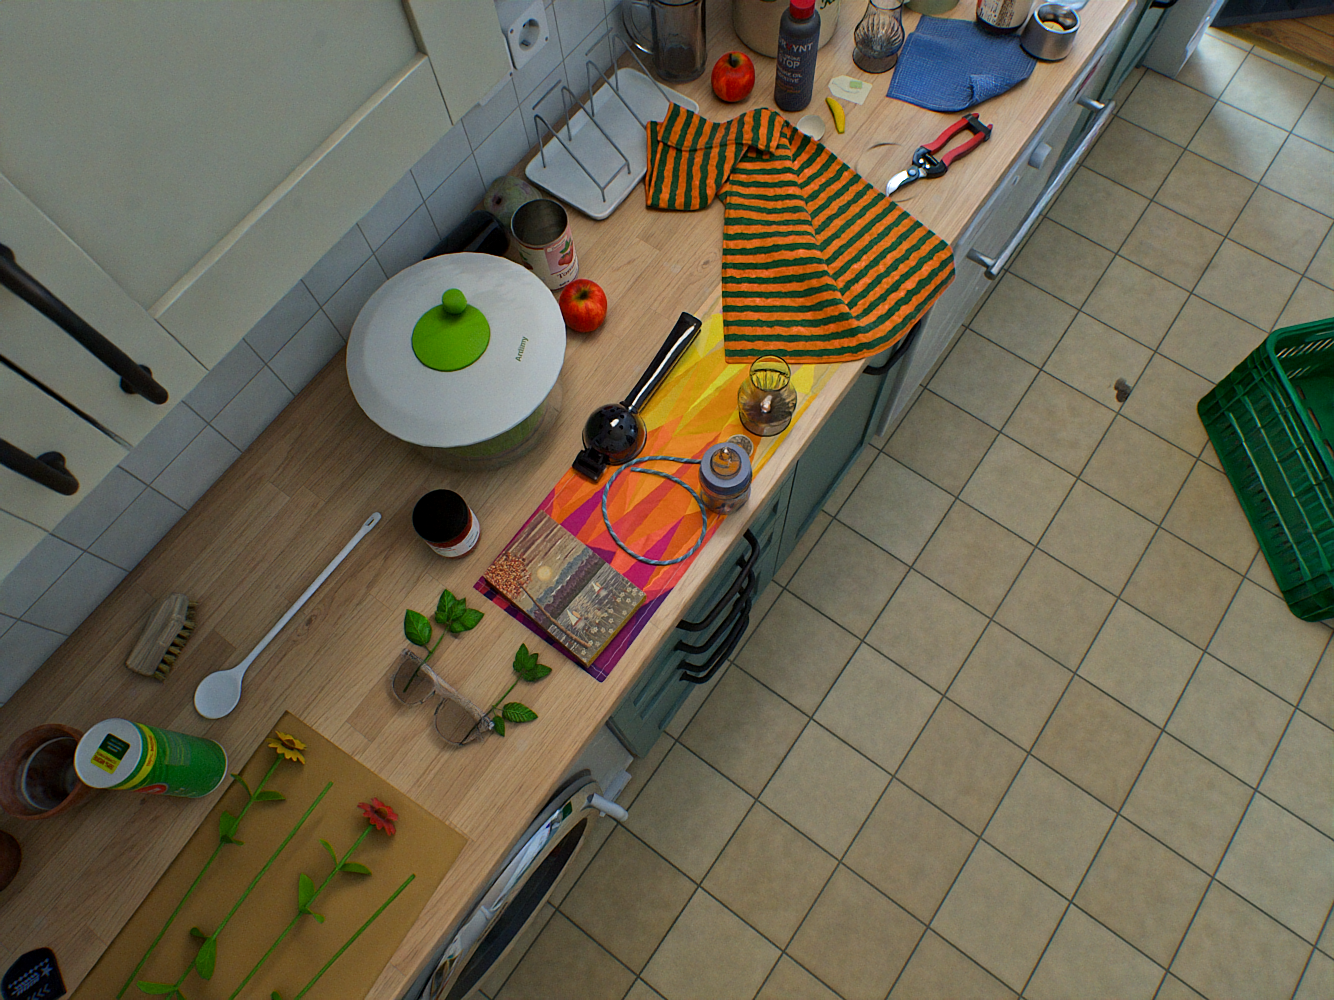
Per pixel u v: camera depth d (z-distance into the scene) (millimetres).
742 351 1255
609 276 1313
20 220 479
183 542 1195
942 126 1385
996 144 1369
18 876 1056
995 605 2038
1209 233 2361
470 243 1260
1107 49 1579
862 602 2053
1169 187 2417
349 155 644
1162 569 2051
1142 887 1822
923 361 1916
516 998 1799
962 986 1774
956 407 2214
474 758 1082
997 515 2112
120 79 489
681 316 1238
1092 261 2345
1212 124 2484
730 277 1298
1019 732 1939
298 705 1113
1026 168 1553
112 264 546
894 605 2048
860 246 1308
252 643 1143
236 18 525
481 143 1296
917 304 1282
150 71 500
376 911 988
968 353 2264
